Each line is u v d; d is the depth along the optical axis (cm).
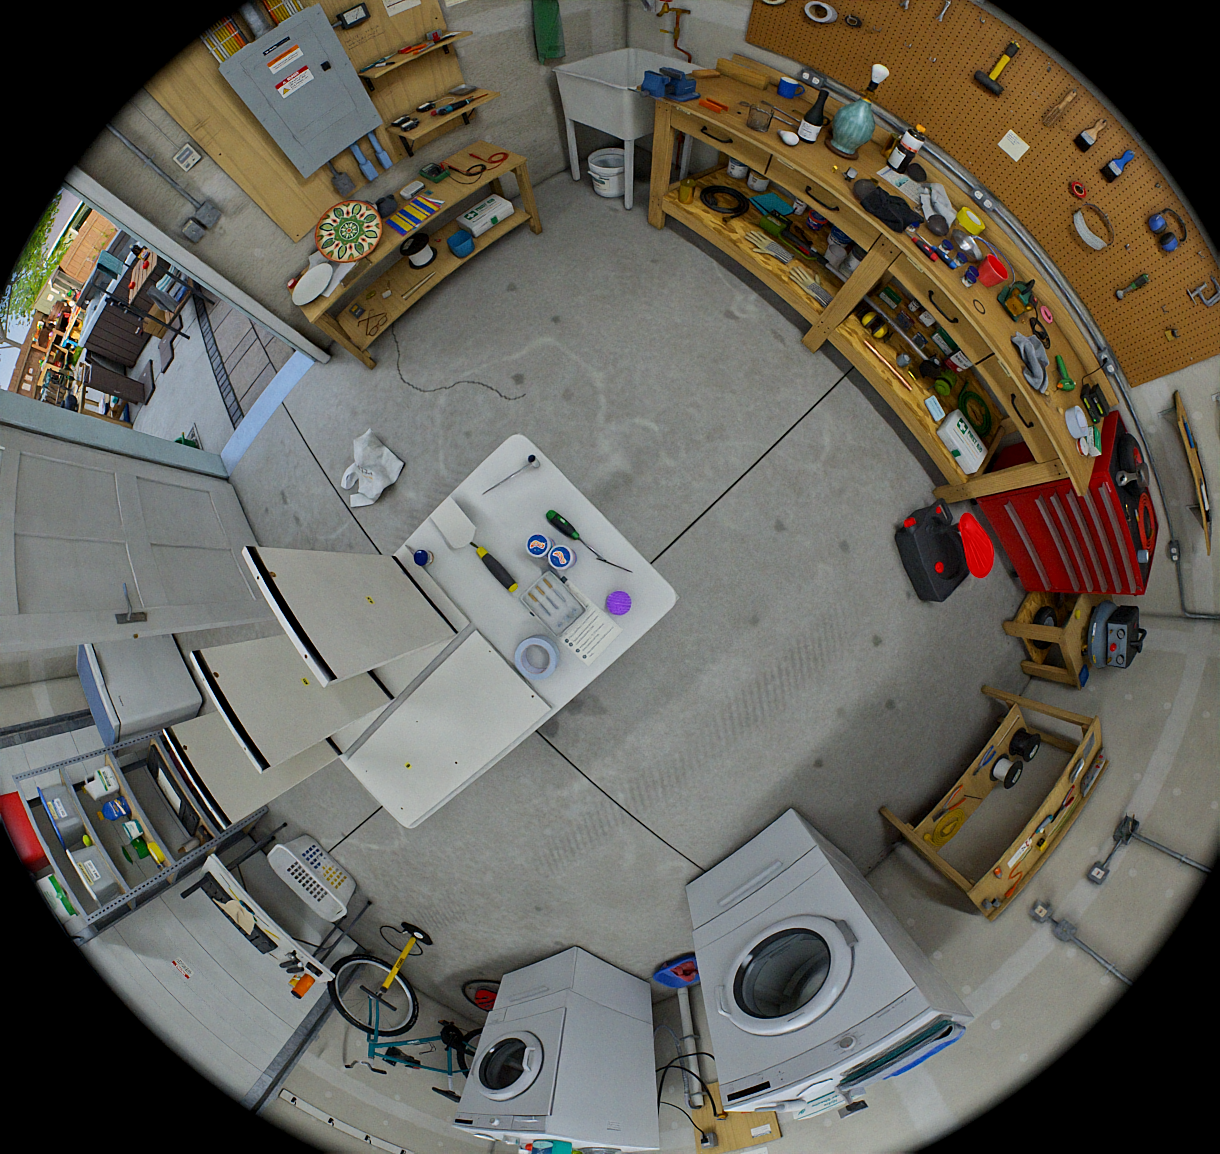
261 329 180.4
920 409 146.4
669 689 170.5
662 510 173.0
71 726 69.3
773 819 167.5
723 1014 72.8
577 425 174.7
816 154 85.4
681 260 177.3
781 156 87.7
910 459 172.6
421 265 162.1
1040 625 139.4
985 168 57.5
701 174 153.9
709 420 174.1
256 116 36.6
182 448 141.8
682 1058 98.7
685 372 175.0
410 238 150.5
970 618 169.4
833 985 62.8
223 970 59.7
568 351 176.0
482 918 166.7
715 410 174.3
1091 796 76.2
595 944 165.5
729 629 171.1
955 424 138.5
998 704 167.2
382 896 167.3
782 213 149.8
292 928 133.8
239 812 58.1
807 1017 56.5
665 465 173.7
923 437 152.1
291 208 91.3
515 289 177.6
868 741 168.2
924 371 145.7
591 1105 55.1
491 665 108.4
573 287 177.2
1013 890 77.4
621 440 174.2
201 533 133.3
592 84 97.5
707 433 173.9
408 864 168.2
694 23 69.0
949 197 83.3
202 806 135.7
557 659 106.3
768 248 148.6
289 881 143.8
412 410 176.0
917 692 168.6
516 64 89.4
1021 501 129.5
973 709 167.5
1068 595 162.1
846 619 170.5
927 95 46.5
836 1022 50.1
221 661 59.3
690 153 155.1
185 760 52.9
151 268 103.6
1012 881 80.0
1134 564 75.1
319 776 170.4
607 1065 84.8
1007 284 83.3
